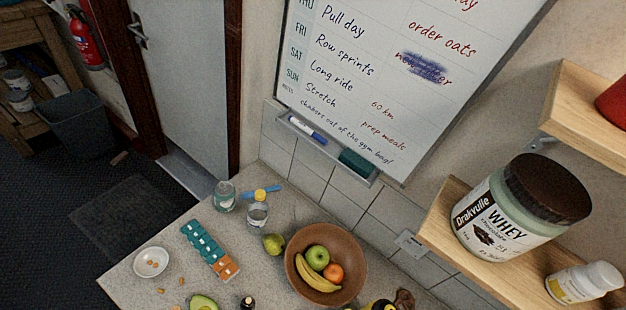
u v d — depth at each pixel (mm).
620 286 440
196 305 761
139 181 1949
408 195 780
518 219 442
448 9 482
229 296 820
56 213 1719
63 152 1973
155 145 1997
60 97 1770
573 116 325
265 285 858
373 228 940
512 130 535
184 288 809
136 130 1943
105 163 1987
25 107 1819
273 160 1083
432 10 497
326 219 1041
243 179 1073
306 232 922
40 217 1687
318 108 789
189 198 1956
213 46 1113
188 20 1119
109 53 1450
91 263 1594
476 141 587
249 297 738
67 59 1743
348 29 609
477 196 508
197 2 1030
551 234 437
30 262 1538
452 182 643
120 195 1861
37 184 1802
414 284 957
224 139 1480
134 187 1915
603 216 522
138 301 767
